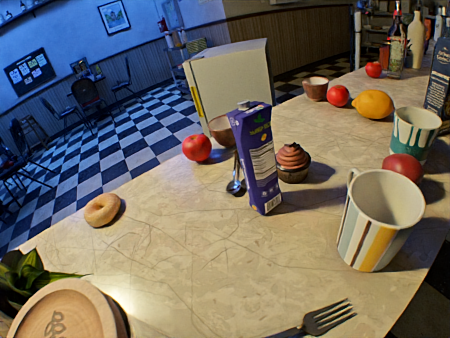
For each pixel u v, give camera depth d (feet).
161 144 7.452
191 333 0.684
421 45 2.000
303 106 1.895
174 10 9.873
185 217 1.164
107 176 6.649
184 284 0.854
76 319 0.356
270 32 8.603
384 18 9.931
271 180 0.958
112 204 1.275
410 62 2.227
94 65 11.902
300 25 9.210
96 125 11.720
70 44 10.491
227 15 7.321
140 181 1.534
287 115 1.817
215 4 7.343
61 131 12.501
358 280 0.689
